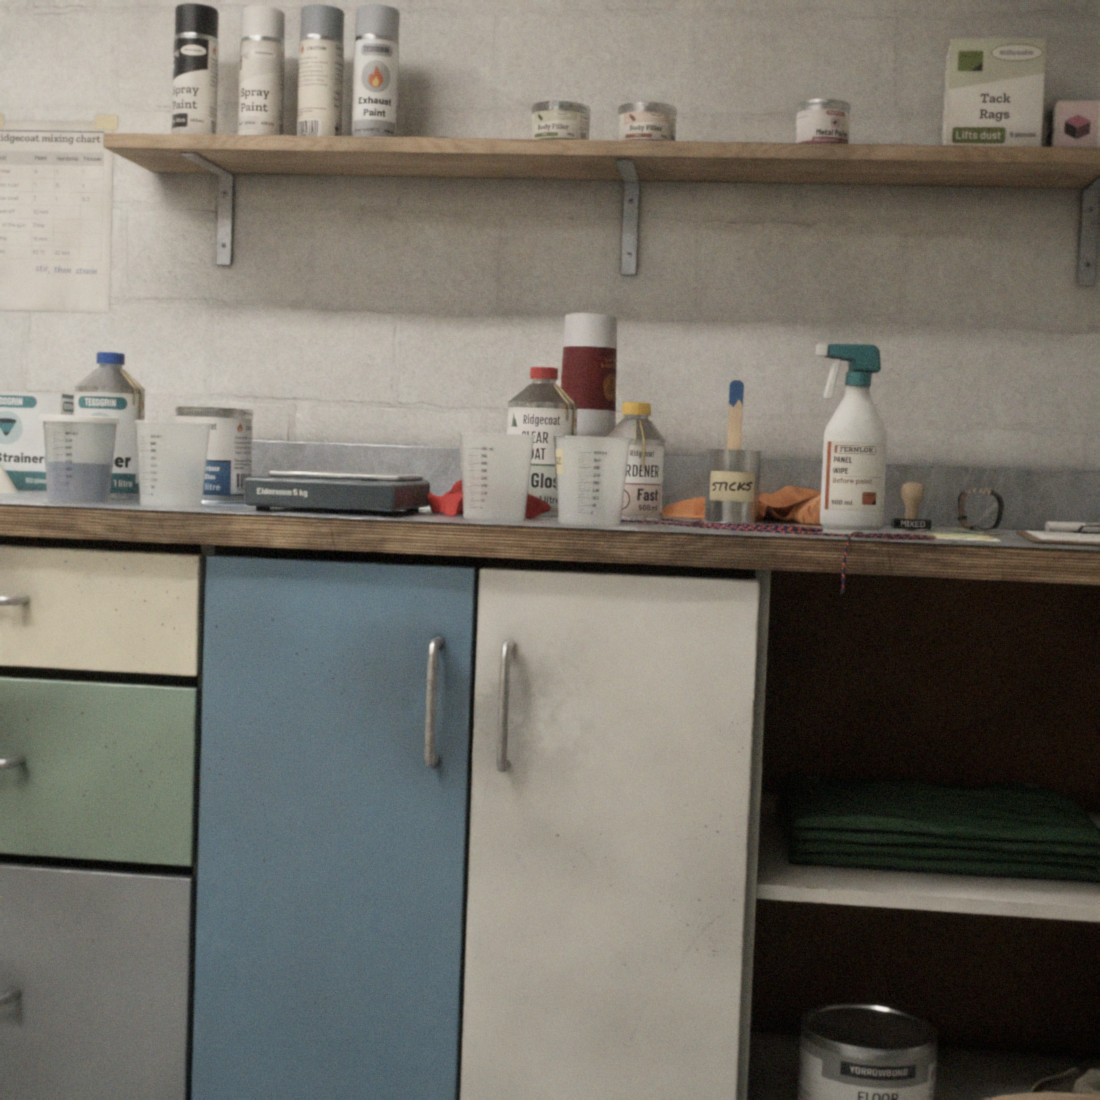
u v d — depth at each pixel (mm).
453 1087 1901
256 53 2355
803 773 2420
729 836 1848
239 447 2206
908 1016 2054
